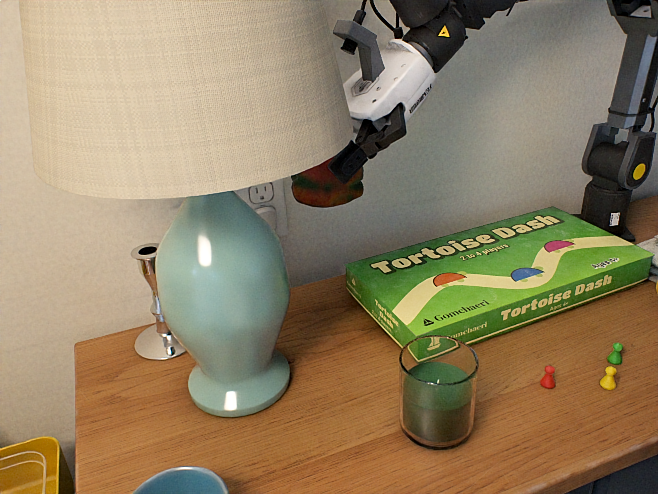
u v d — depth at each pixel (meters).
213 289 0.571
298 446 0.620
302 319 0.825
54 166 0.461
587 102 0.991
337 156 0.637
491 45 0.875
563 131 0.999
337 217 0.903
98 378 0.736
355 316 0.824
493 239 0.901
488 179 0.983
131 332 0.820
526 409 0.649
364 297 0.816
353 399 0.677
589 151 0.953
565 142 1.011
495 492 0.557
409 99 0.648
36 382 0.833
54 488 0.814
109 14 0.400
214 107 0.424
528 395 0.668
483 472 0.578
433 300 0.761
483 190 0.989
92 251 0.782
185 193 0.437
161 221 0.800
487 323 0.743
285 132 0.455
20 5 0.450
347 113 0.537
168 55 0.408
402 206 0.940
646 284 0.856
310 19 0.468
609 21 0.936
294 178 0.699
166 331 0.779
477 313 0.729
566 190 1.062
